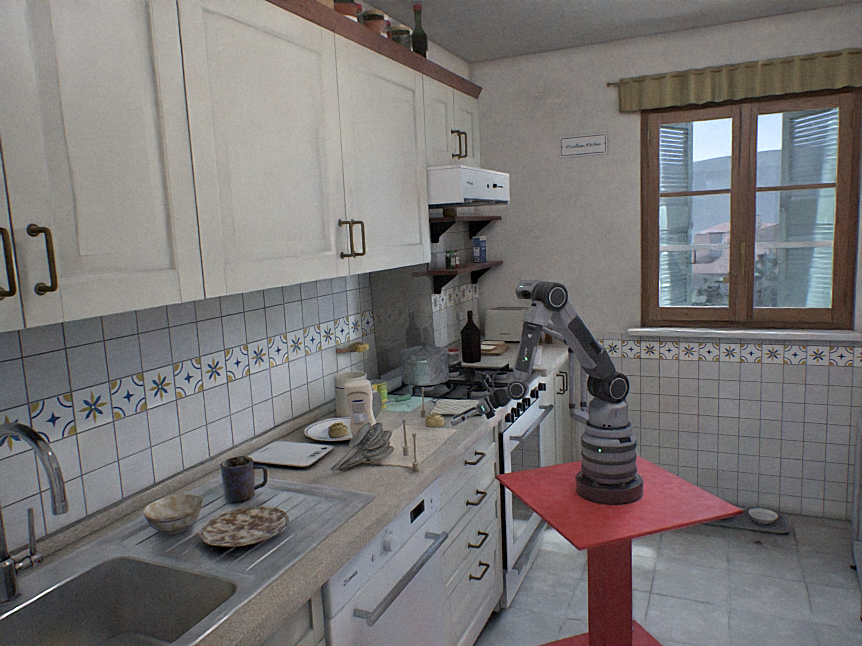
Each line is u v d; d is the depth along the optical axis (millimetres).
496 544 2469
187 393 1785
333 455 1957
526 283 2366
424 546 1834
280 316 2158
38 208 1055
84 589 1329
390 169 2170
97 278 1158
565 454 3561
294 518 1537
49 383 1418
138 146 1235
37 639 1235
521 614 2614
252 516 1540
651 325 3576
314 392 2345
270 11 1585
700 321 3469
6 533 1337
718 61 3212
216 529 1478
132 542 1459
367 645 1542
